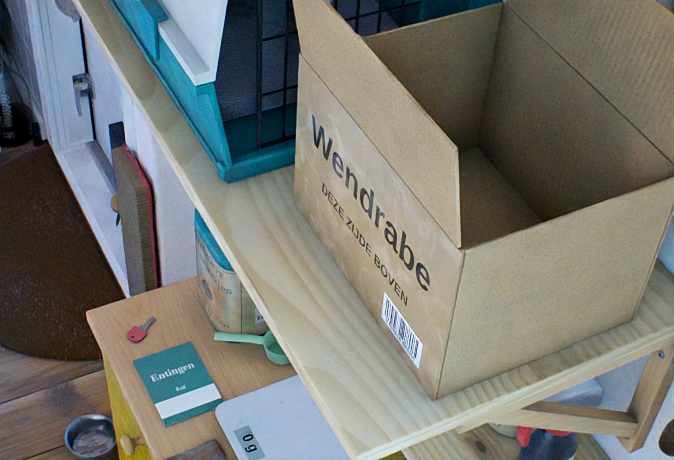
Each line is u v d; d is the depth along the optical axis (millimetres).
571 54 911
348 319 930
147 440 1622
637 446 1105
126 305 1801
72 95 3221
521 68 982
